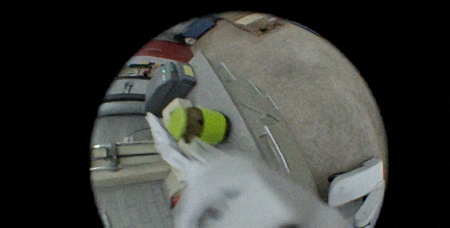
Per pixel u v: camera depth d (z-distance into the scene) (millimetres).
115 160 287
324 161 980
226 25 1456
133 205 532
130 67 3531
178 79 425
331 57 692
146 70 4525
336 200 622
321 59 791
